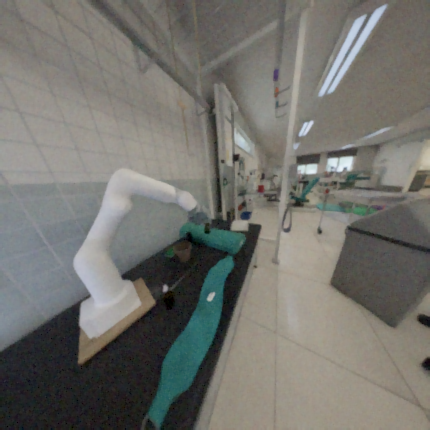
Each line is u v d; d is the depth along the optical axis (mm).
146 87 780
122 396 261
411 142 4678
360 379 567
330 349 670
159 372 291
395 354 636
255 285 1100
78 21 510
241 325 806
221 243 765
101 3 215
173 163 1032
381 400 512
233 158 1902
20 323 450
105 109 611
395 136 5075
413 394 521
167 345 339
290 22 773
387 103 2489
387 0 920
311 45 1271
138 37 271
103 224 427
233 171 1984
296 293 1000
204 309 418
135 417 236
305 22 732
